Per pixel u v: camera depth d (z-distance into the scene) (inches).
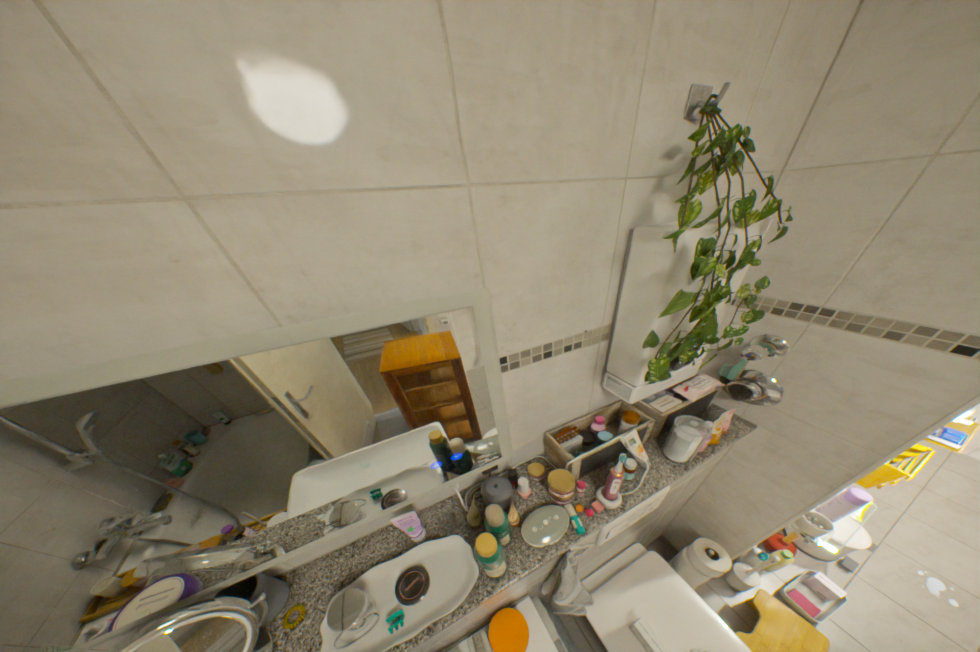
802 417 27.73
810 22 15.90
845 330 22.76
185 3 7.19
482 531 23.49
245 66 8.13
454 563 21.39
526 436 27.05
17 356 9.23
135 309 9.89
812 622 44.20
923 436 21.41
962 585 47.14
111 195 8.31
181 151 8.45
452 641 25.10
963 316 17.89
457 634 24.48
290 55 8.38
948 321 18.44
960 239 16.95
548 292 18.18
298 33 8.23
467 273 14.87
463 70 10.33
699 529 46.97
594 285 19.76
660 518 43.22
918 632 42.67
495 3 9.74
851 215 20.15
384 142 10.44
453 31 9.65
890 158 17.91
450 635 23.52
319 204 10.58
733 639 33.53
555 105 12.35
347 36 8.67
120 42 7.08
